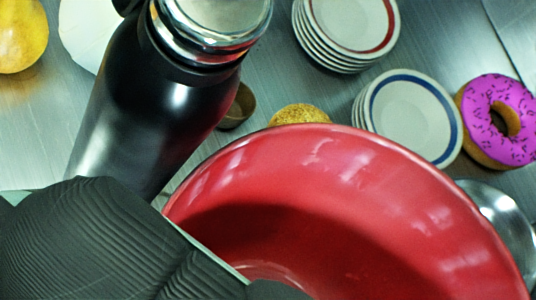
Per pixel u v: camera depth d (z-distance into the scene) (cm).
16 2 44.2
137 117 29.1
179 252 6.0
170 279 5.8
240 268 51.5
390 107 57.9
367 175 44.0
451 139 57.2
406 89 58.3
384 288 48.8
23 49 47.5
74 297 5.7
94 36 47.2
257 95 57.6
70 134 51.9
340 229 48.7
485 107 59.5
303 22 57.4
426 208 43.5
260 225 49.6
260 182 45.1
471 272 43.0
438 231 43.8
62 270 5.7
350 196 46.1
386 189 44.3
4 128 50.6
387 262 47.9
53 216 5.9
